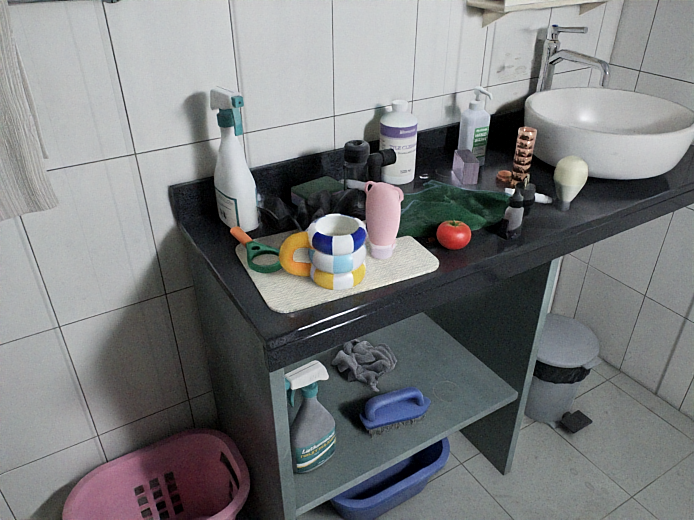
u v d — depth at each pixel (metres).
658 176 1.229
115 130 0.938
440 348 1.441
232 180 0.973
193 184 1.039
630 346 1.726
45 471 1.176
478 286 0.963
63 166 0.922
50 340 1.048
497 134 1.404
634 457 1.506
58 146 0.904
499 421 1.405
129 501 1.249
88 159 0.937
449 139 1.326
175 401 1.273
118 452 1.254
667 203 1.182
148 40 0.902
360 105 1.170
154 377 1.212
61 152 0.910
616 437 1.563
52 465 1.178
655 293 1.601
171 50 0.927
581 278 1.817
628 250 1.637
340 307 0.828
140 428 1.256
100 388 1.154
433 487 1.430
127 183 0.989
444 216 1.006
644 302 1.640
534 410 1.592
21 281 0.971
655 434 1.571
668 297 1.570
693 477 1.452
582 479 1.448
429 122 1.289
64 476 1.207
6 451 1.106
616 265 1.687
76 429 1.168
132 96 0.928
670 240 1.517
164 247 1.084
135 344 1.149
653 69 1.428
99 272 1.038
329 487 1.095
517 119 1.417
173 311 1.161
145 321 1.137
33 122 0.793
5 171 0.804
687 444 1.542
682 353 1.581
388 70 1.167
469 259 0.940
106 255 1.030
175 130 0.991
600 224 1.082
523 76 1.380
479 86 1.207
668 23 1.365
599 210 1.091
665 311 1.590
